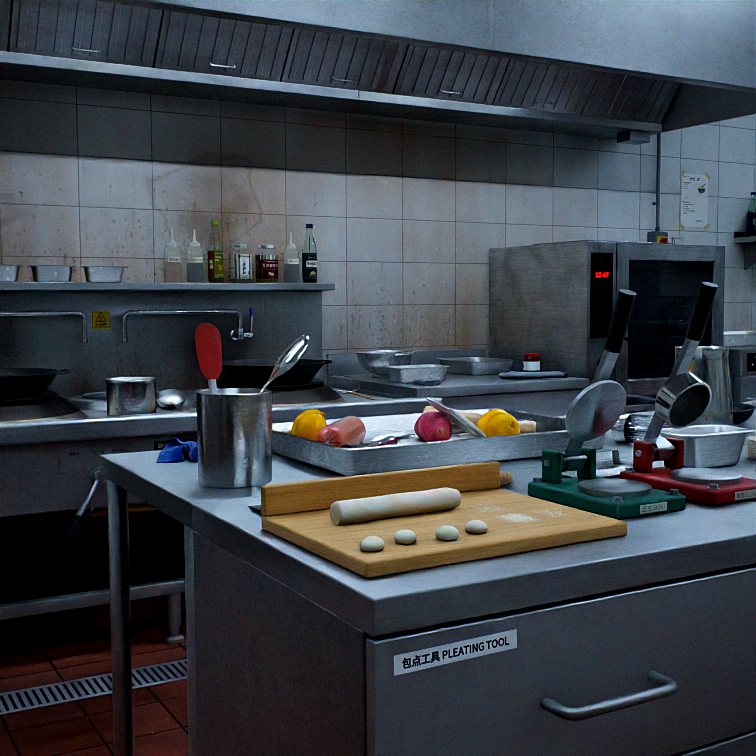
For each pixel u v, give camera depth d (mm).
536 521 1278
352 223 4694
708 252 4806
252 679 1306
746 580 1282
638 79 4920
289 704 1205
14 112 3935
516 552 1186
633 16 3783
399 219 4818
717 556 1253
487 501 1406
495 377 4493
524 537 1194
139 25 3757
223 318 4370
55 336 4026
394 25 3285
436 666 1055
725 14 4017
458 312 5016
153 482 1665
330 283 4465
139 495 1731
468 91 4559
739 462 1839
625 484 1458
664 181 5641
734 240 5926
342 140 4642
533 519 1290
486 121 4870
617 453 1747
